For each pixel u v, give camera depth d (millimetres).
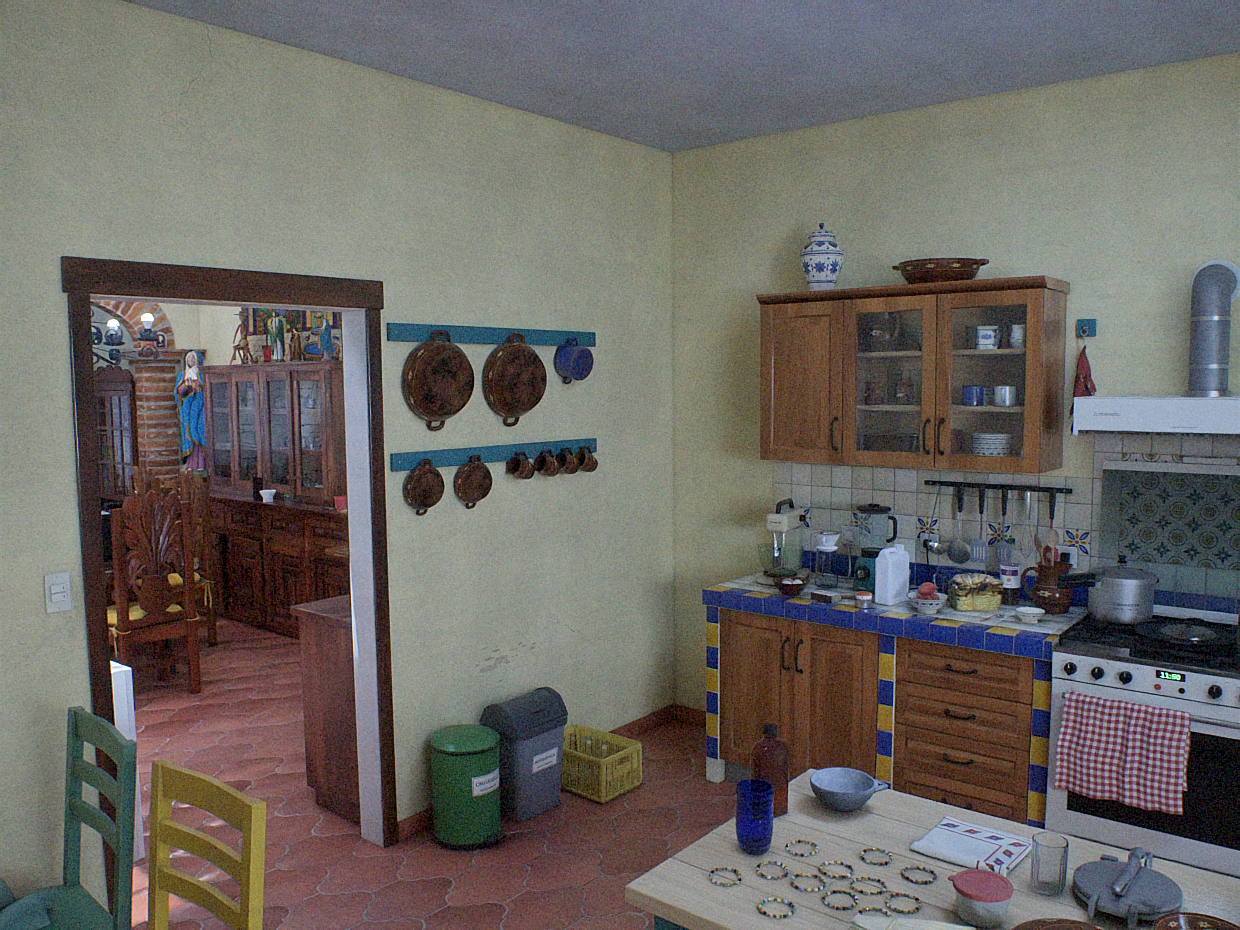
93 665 2919
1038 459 3664
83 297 2845
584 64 3598
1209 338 3369
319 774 4150
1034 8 3035
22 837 2791
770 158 4669
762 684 4232
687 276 5031
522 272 4258
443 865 3674
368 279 3643
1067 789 3333
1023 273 3958
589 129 4542
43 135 2746
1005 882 1752
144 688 5846
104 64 2864
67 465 2850
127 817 2366
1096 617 3576
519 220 4227
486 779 3808
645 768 4603
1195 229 3543
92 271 2859
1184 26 3163
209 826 4002
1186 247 3567
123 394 8489
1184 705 3125
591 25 3197
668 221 5044
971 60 3553
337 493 6781
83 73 2819
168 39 3009
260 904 2033
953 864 1953
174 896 3431
